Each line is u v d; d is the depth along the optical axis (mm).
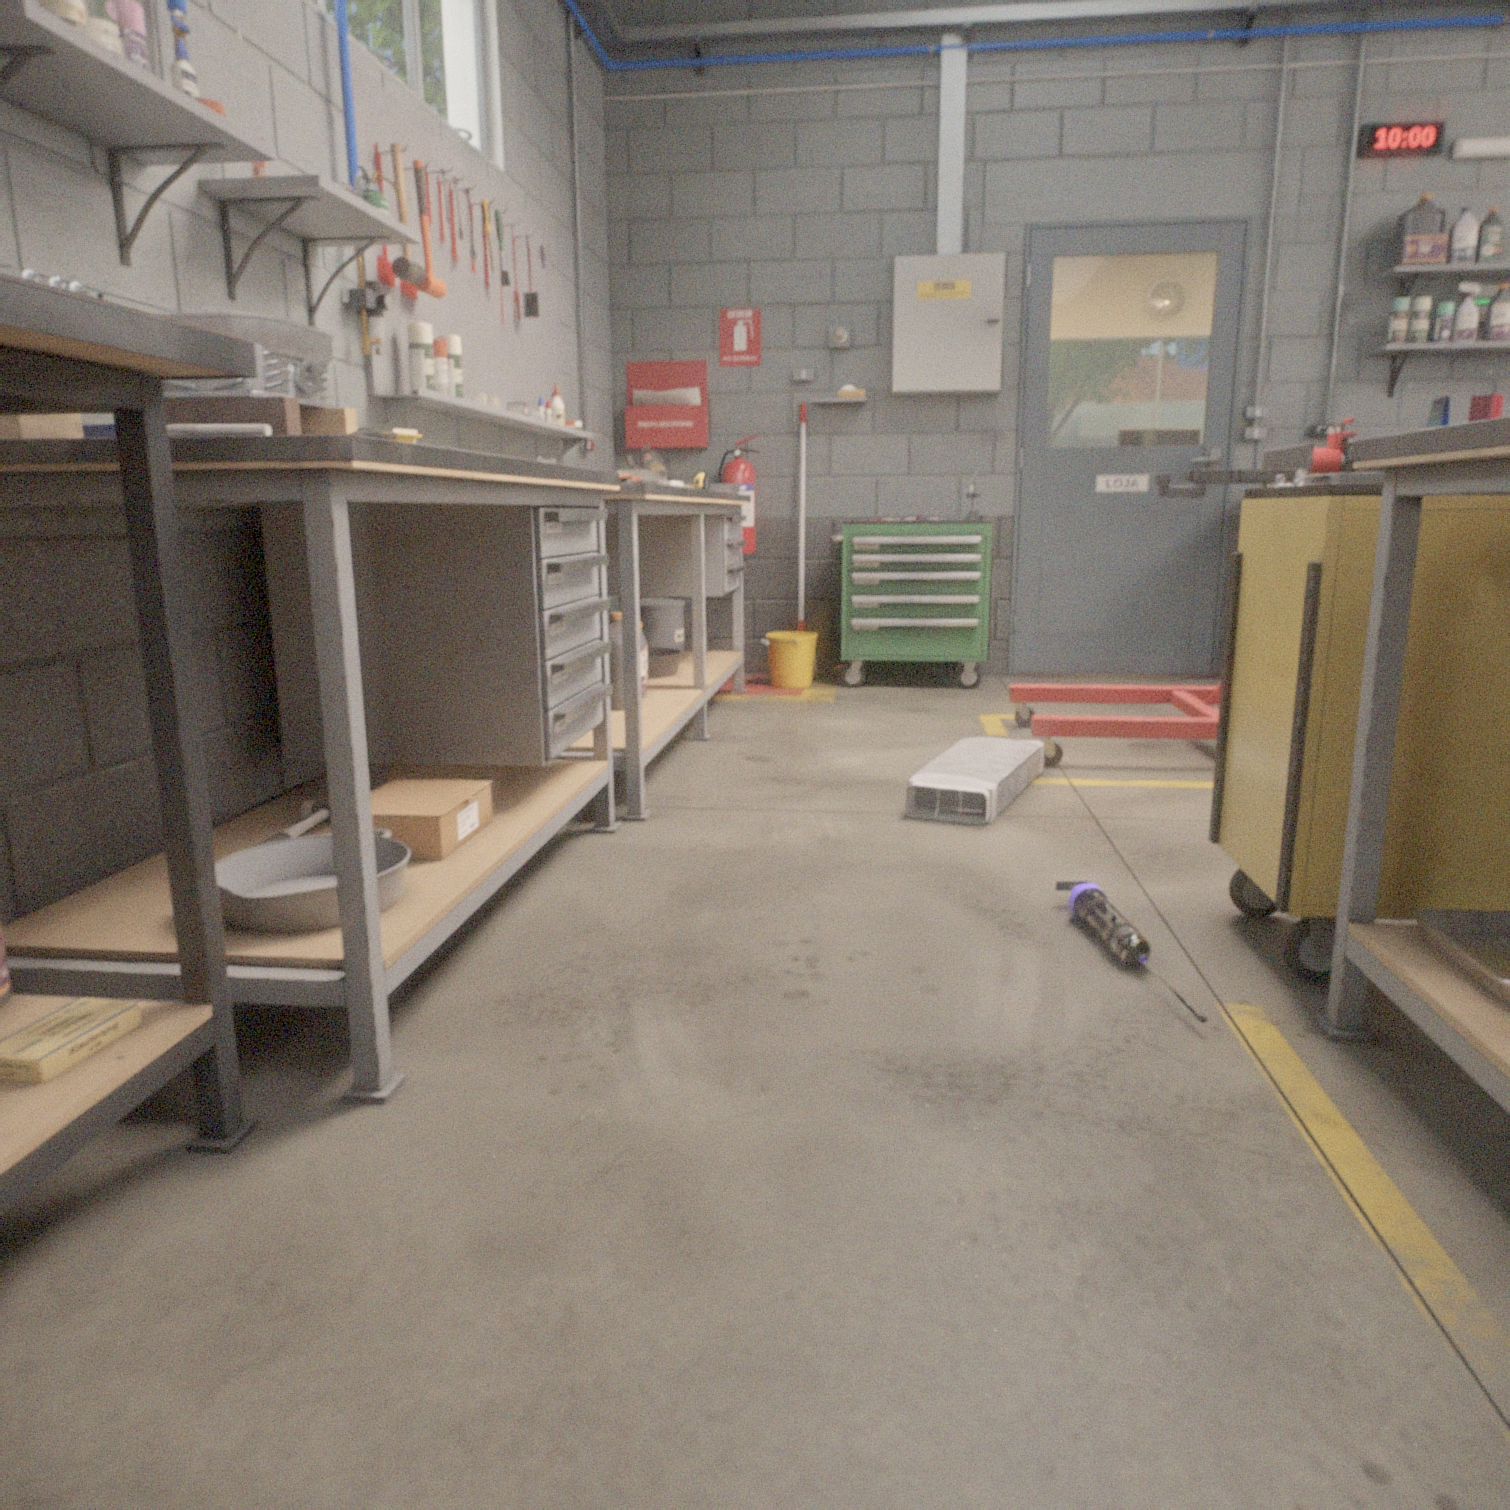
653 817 2985
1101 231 5068
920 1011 1816
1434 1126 1469
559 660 2359
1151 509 5287
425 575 2278
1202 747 3823
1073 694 4127
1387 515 1569
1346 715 1777
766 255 5251
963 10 4831
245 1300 1157
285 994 1538
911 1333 1104
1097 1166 1384
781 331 5313
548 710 2340
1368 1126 1470
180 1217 1294
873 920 2222
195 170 2161
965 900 2333
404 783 2222
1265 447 5176
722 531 4438
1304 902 1846
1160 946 2080
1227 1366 1059
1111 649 5444
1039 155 5032
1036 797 3169
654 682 4099
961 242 5143
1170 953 2047
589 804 3123
